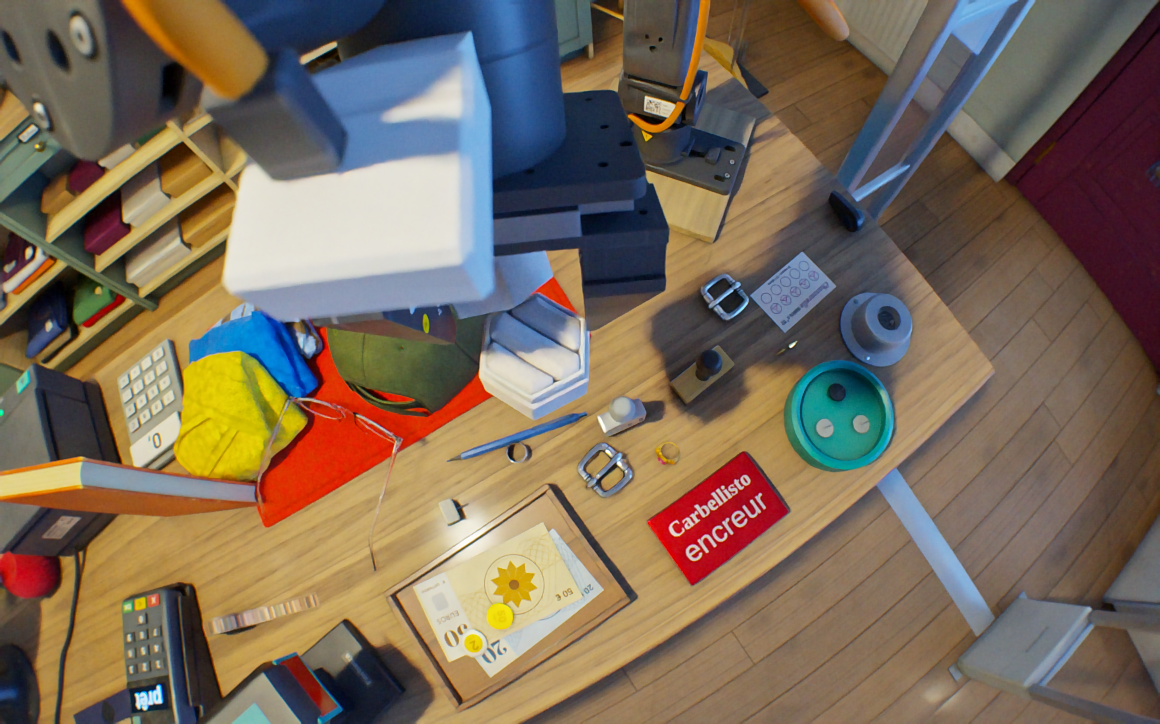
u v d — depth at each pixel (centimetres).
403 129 6.6
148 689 34.5
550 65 13.2
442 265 6.2
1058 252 152.9
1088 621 84.2
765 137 61.5
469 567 43.9
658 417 49.4
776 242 55.9
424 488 47.8
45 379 43.5
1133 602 96.4
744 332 52.2
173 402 50.8
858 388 47.1
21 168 91.6
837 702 108.6
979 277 150.9
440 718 39.4
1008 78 139.5
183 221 154.0
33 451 38.4
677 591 43.3
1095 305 144.4
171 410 50.4
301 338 51.4
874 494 128.7
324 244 6.1
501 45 11.5
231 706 26.5
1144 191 115.6
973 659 103.1
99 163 115.3
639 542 45.2
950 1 41.2
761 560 43.8
